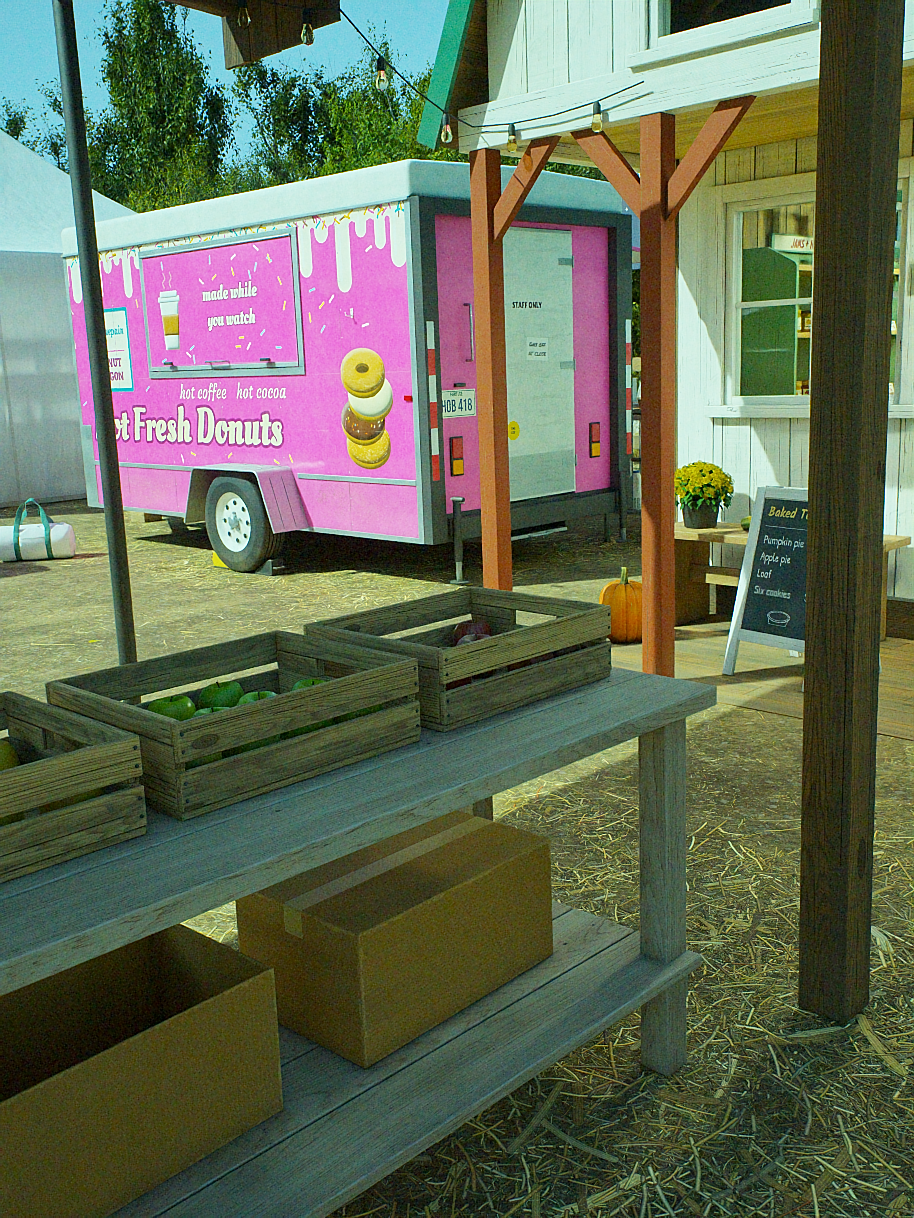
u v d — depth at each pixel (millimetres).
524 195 4722
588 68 4382
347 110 28437
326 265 6870
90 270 3804
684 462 5893
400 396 6630
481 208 4826
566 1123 2049
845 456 2112
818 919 2311
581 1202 1860
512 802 3520
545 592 6617
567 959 2146
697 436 5817
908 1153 1947
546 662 2027
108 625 6195
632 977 2076
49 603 6850
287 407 7339
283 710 1639
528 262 7015
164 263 7953
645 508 4516
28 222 12961
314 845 1470
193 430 8081
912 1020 2322
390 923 1840
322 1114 1735
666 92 4155
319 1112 1738
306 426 7243
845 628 2168
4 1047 1741
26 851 1396
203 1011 1620
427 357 6458
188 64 33707
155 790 1582
